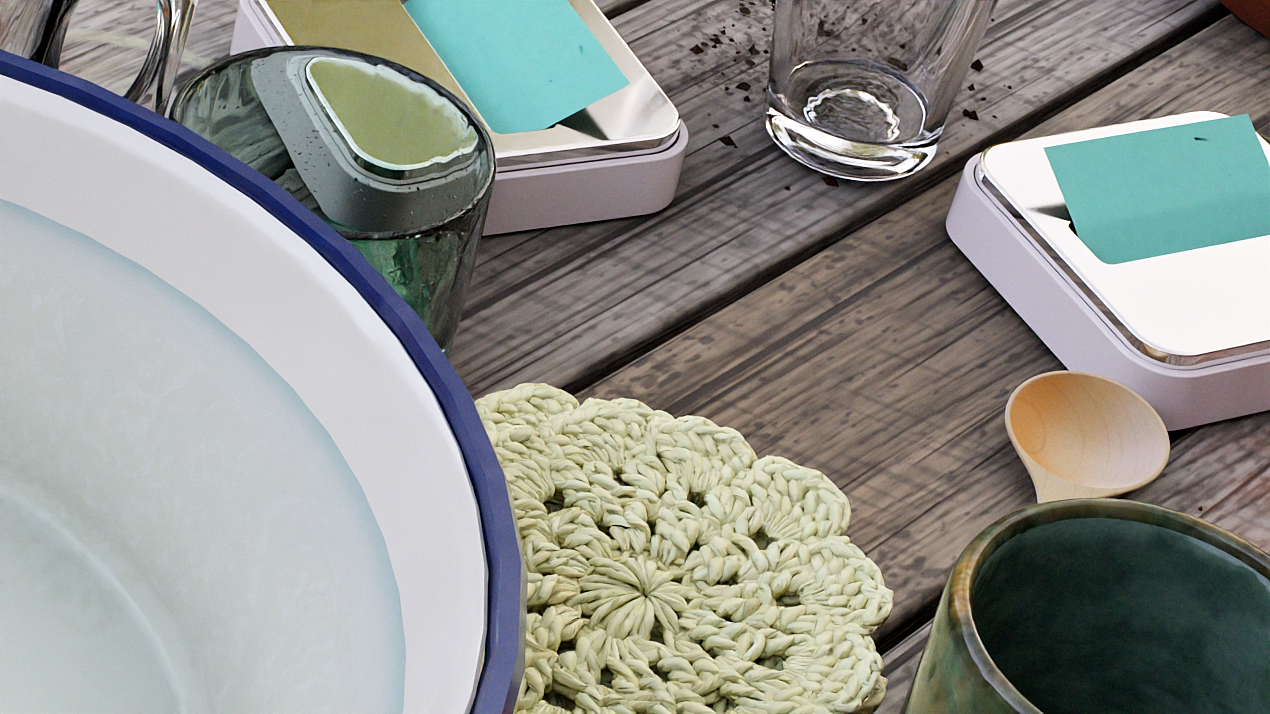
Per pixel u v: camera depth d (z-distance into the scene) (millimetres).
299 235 741
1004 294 965
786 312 944
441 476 693
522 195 937
